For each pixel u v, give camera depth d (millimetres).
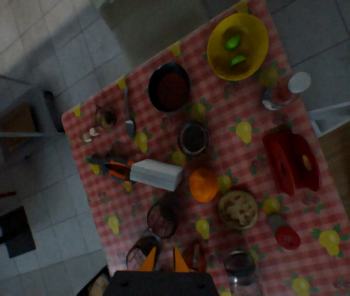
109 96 537
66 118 586
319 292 411
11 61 1655
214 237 471
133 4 786
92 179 570
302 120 402
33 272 1720
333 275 401
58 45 1497
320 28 993
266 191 431
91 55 1412
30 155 1654
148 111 504
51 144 1574
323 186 398
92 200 574
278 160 376
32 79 1596
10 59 1657
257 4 415
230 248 461
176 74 459
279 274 432
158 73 449
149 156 511
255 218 429
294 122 407
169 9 795
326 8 980
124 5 770
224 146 452
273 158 408
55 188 1588
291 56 1038
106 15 753
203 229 478
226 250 464
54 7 1488
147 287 117
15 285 1801
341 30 967
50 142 1576
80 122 571
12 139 1491
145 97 505
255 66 400
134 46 845
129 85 517
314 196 403
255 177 436
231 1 1111
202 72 458
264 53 388
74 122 578
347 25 959
